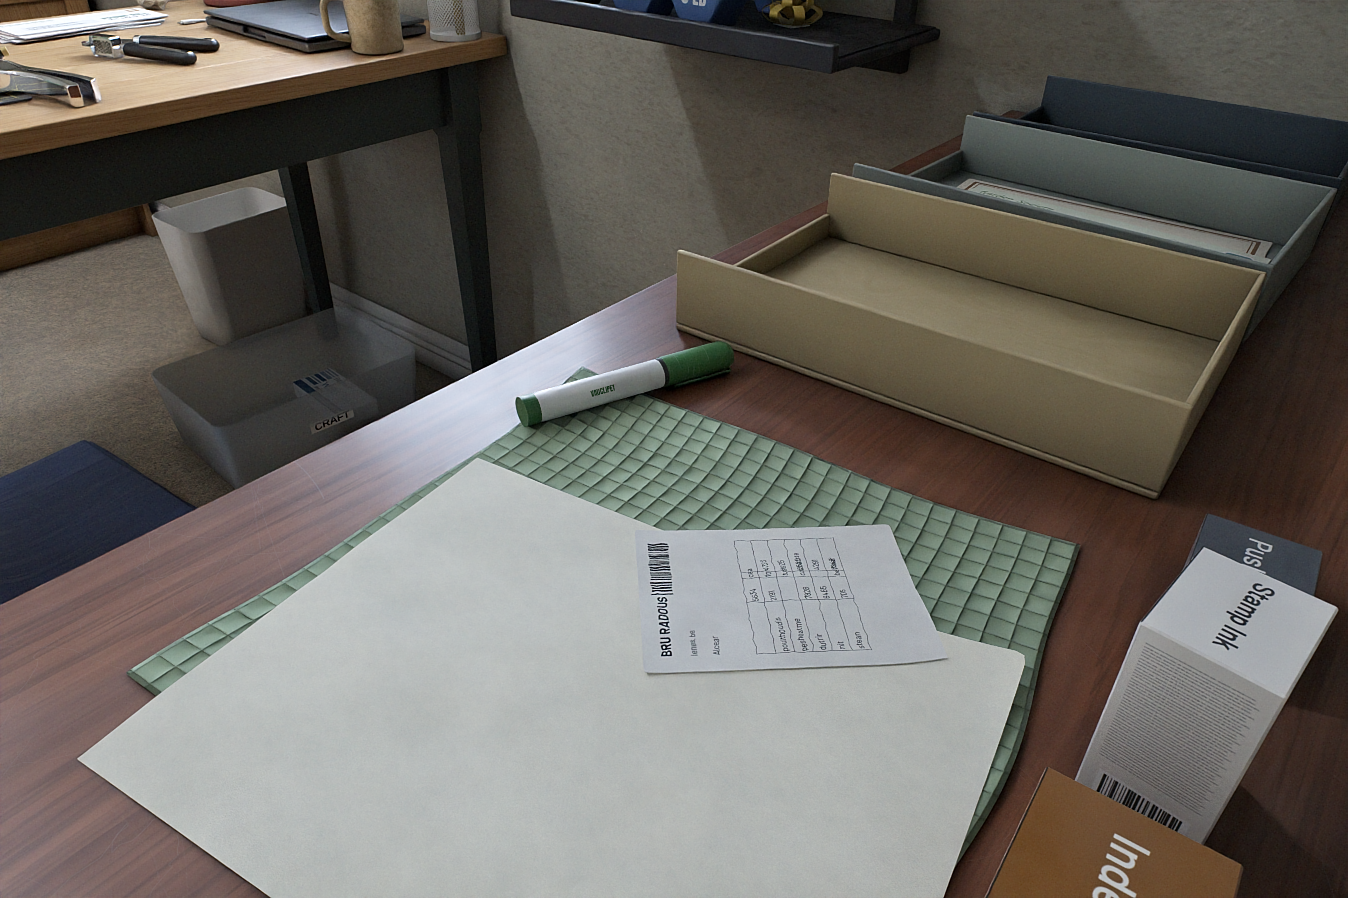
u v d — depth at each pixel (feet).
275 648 1.216
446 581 1.328
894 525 1.452
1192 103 3.033
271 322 7.351
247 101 4.138
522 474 1.550
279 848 0.985
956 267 2.237
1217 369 1.598
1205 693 0.878
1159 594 1.338
